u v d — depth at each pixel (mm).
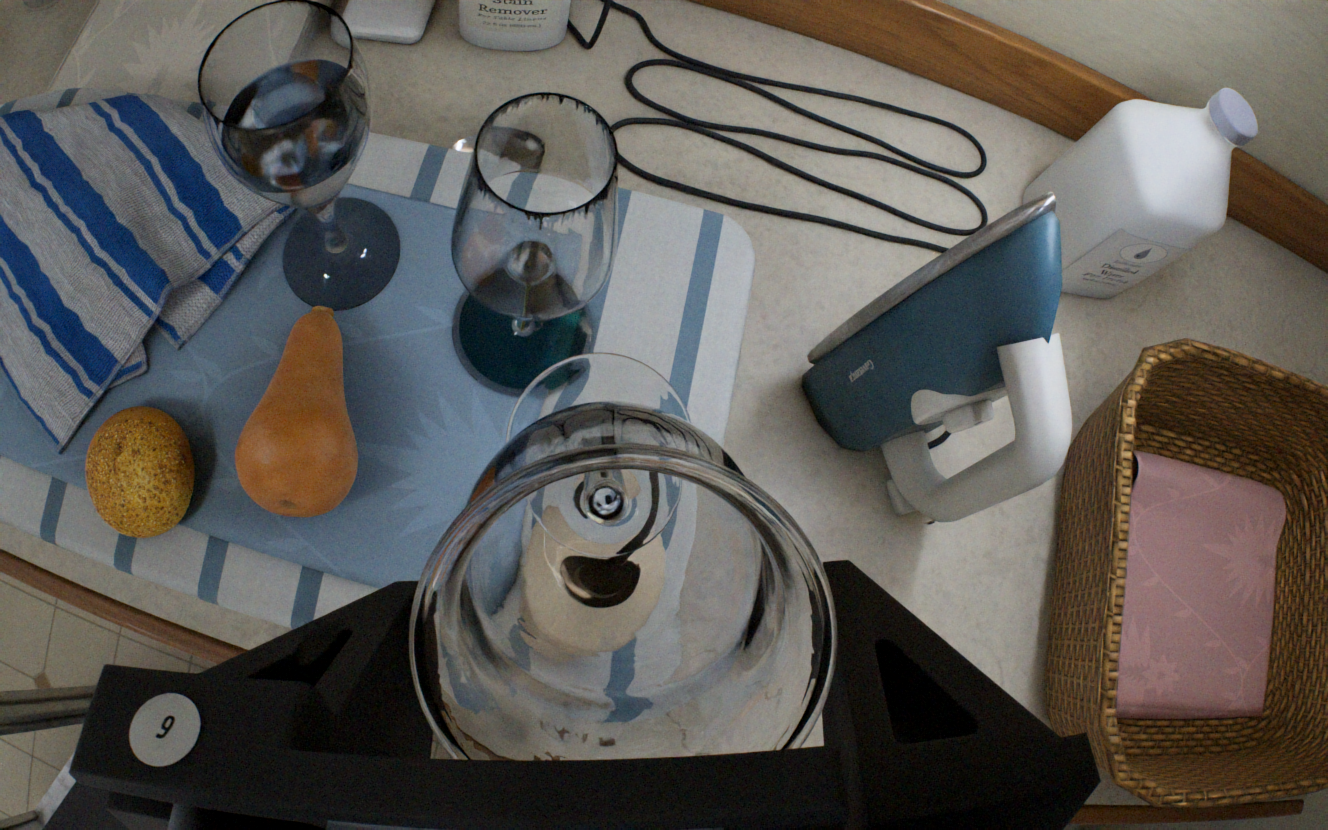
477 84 679
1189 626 655
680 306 541
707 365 534
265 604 454
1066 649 592
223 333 486
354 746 99
